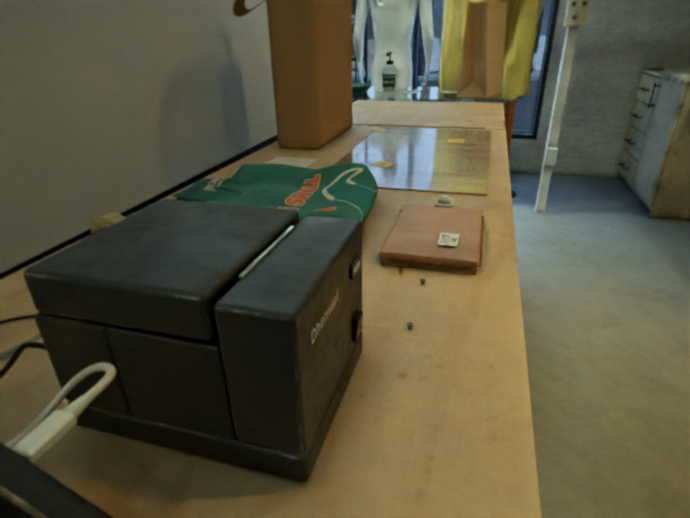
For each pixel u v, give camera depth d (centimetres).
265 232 33.3
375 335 44.9
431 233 62.9
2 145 70.3
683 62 361.5
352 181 73.9
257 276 28.1
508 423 34.6
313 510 28.6
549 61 389.0
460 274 55.8
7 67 70.0
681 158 300.5
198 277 27.2
